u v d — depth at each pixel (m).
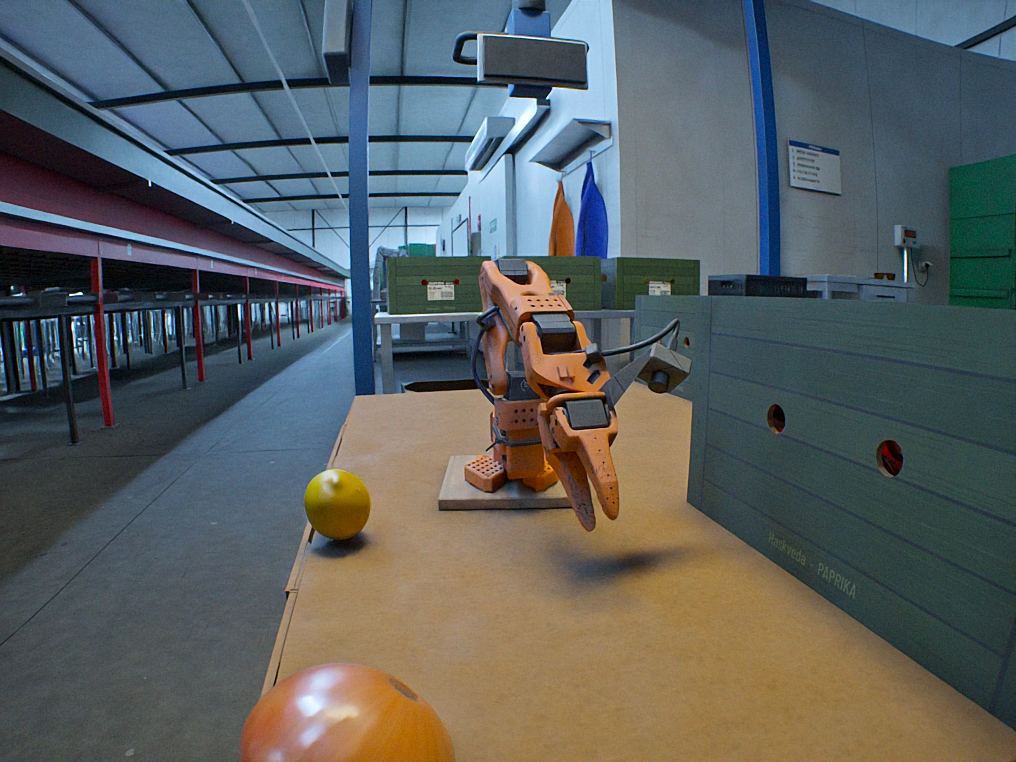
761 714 0.256
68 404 2.960
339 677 0.186
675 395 1.200
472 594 0.406
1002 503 0.224
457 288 2.126
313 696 0.174
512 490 0.595
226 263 6.543
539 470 0.569
